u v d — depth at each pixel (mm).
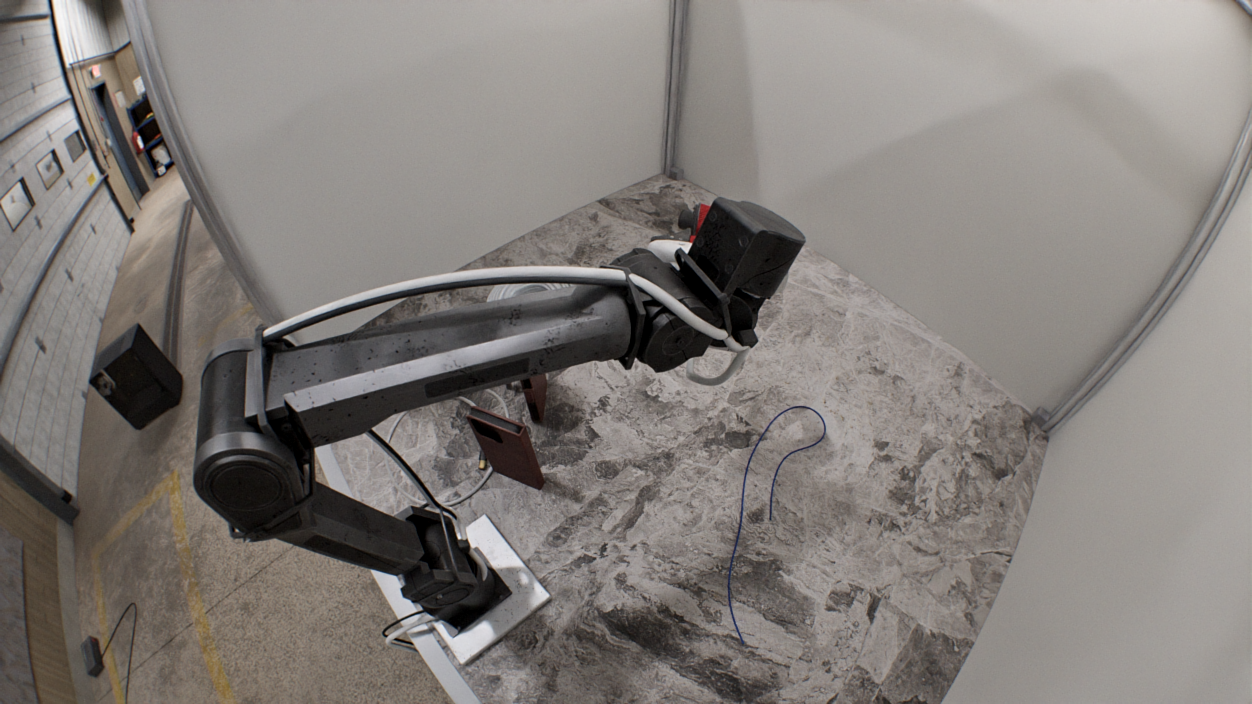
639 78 911
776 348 797
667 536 591
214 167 431
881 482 637
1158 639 152
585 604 532
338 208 641
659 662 489
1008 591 483
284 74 432
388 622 1237
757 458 664
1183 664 105
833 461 660
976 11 420
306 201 588
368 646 1177
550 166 918
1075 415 604
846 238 899
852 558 566
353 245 705
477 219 875
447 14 548
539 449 667
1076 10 284
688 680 475
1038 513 547
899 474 644
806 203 928
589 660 488
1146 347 418
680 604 534
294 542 247
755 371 764
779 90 803
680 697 461
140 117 3558
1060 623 314
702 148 1055
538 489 624
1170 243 343
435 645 487
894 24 543
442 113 671
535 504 614
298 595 1243
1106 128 359
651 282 295
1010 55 425
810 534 590
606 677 476
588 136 933
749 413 713
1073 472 503
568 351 269
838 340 815
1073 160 438
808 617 519
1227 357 195
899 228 786
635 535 591
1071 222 494
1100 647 223
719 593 543
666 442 679
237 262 530
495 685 461
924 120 618
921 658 468
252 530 192
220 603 1154
